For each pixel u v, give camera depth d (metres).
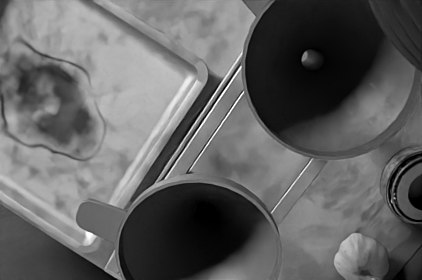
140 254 0.319
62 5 0.418
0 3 0.421
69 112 0.443
